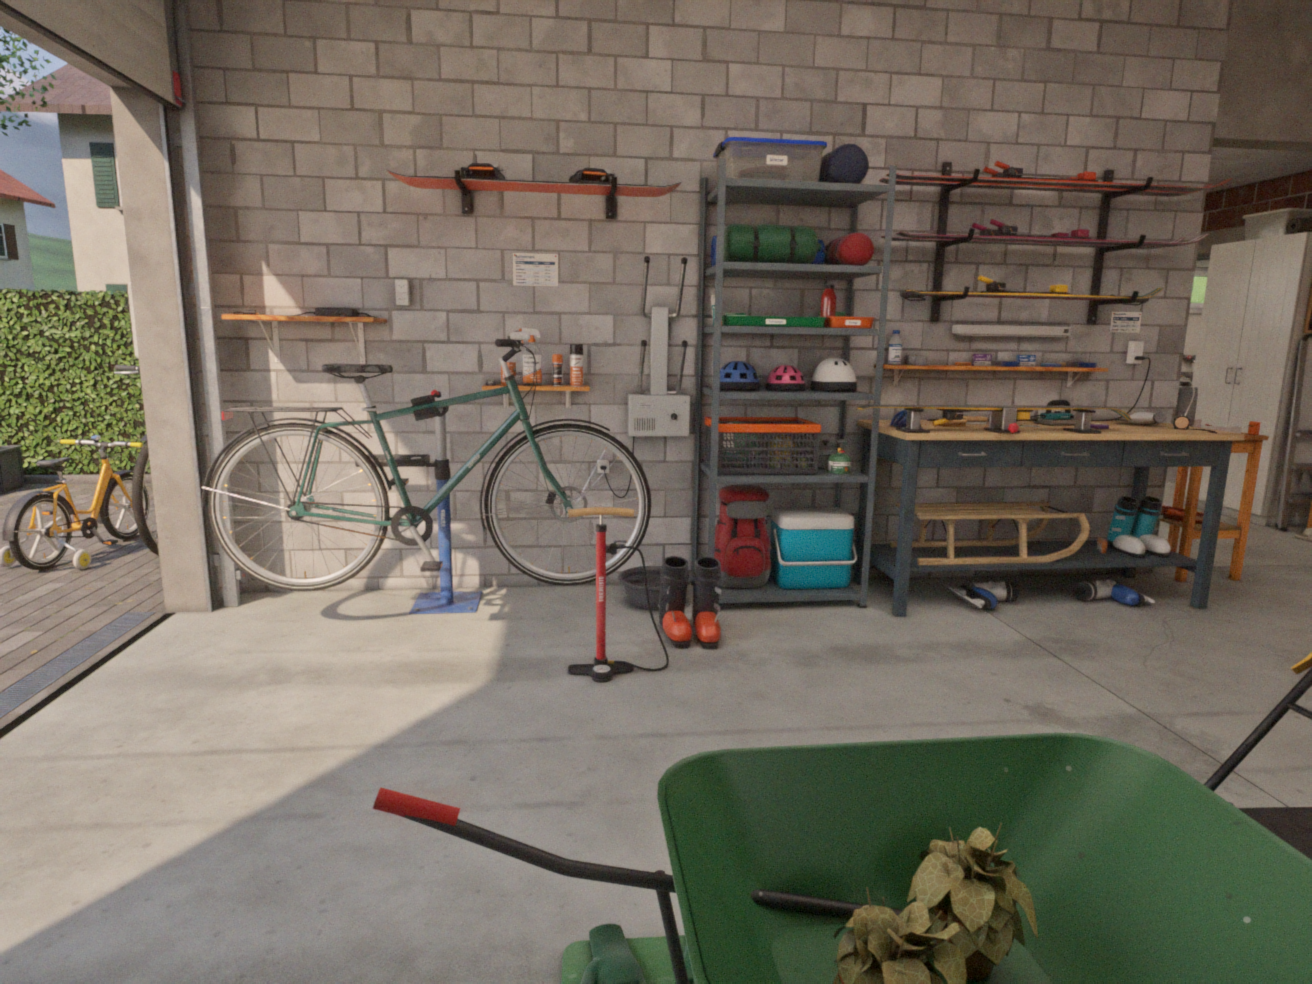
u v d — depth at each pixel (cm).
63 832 200.9
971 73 383.0
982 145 390.1
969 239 367.3
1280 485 563.6
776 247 344.6
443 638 333.3
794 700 281.4
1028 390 417.6
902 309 401.1
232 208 354.6
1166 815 125.2
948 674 305.7
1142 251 410.7
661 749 246.4
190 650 316.3
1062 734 141.3
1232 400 589.2
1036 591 410.3
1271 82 401.9
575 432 328.4
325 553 388.8
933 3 374.6
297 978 156.8
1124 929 116.5
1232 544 515.2
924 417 413.4
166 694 277.8
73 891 179.9
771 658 318.2
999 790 137.2
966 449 357.1
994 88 385.7
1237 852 113.9
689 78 367.7
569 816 211.2
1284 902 105.3
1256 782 233.4
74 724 255.7
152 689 281.5
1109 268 410.4
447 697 279.2
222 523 318.2
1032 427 382.4
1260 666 318.5
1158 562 386.9
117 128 319.4
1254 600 401.6
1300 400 545.9
